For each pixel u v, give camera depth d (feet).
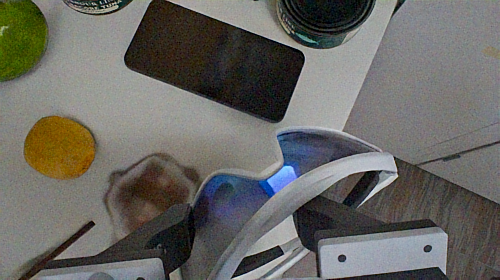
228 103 1.086
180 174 1.067
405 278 0.417
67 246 0.976
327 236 0.435
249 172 0.656
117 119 1.093
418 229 0.430
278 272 0.704
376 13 1.196
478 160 2.610
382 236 0.424
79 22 1.151
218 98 1.088
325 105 1.127
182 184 1.062
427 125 2.453
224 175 0.705
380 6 1.201
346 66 1.155
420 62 1.844
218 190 0.685
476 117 2.090
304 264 3.294
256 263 0.698
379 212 3.412
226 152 1.085
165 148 1.081
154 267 0.417
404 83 2.091
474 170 2.807
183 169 1.068
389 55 1.902
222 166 1.076
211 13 1.174
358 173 3.479
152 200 1.047
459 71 1.773
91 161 0.979
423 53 1.767
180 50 1.114
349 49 1.167
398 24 1.653
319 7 1.086
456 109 2.107
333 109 1.125
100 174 1.059
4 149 1.063
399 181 3.478
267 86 1.101
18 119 1.082
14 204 1.033
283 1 1.081
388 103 2.401
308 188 0.600
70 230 1.025
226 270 0.591
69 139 0.942
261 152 1.089
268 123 1.108
